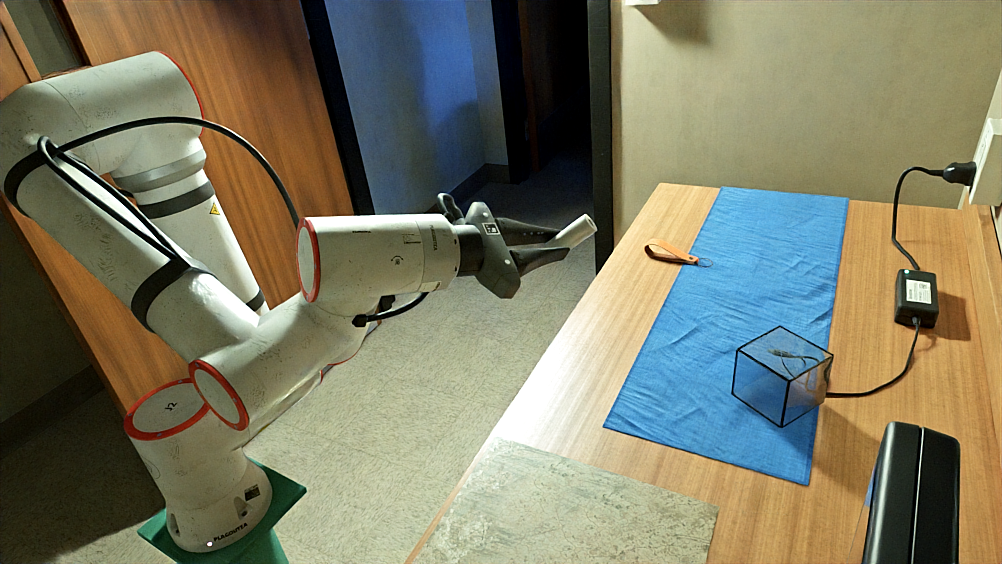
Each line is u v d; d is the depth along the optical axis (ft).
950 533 0.635
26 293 6.580
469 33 9.972
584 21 12.175
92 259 2.063
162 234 2.062
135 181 2.576
